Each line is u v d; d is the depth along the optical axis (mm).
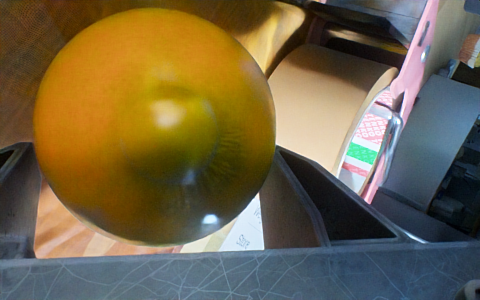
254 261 51
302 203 90
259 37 212
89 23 129
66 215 154
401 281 51
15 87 118
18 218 99
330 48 259
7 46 112
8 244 52
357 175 274
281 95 213
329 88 207
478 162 3071
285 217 102
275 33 223
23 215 103
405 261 54
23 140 127
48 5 116
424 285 51
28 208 107
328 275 51
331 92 205
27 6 112
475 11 655
